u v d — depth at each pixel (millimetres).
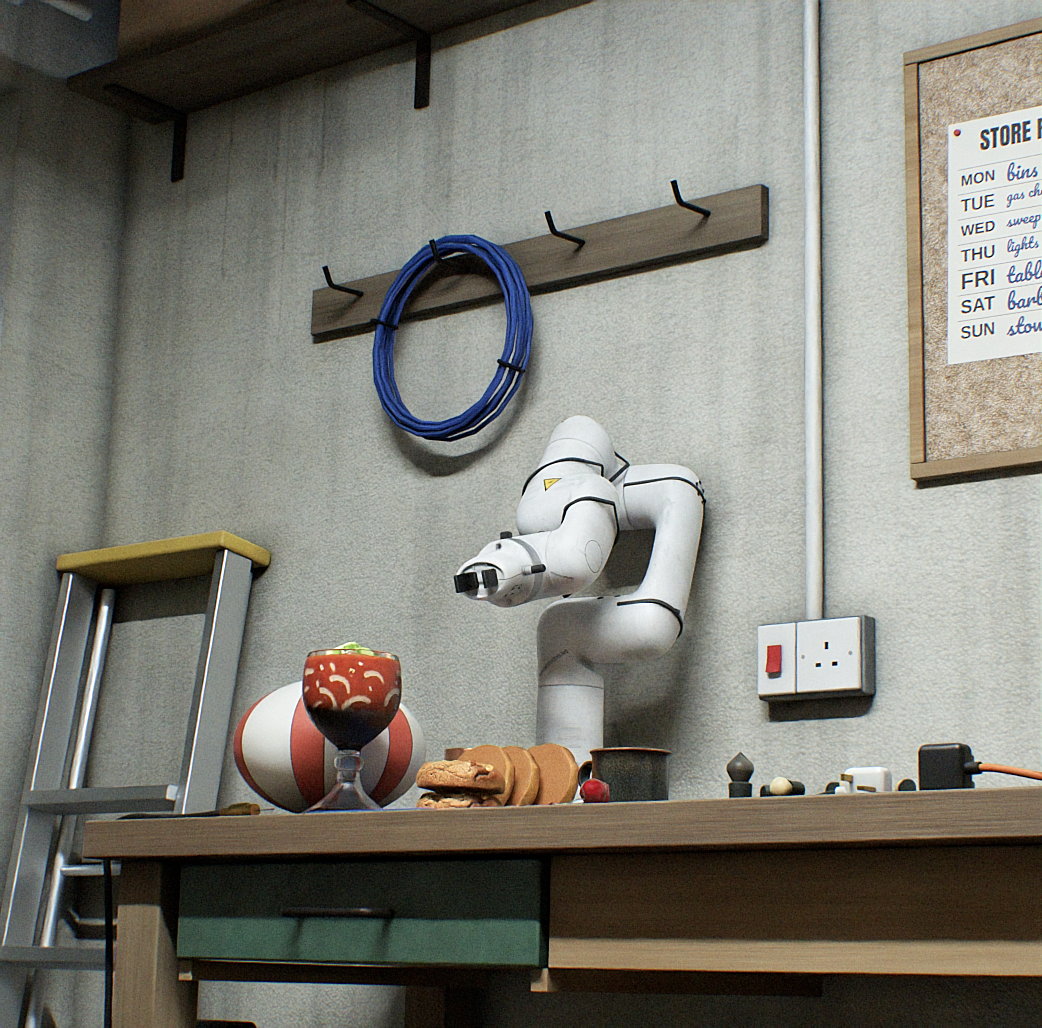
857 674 2518
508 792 2349
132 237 3540
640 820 1965
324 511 3153
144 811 3137
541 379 2941
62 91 3486
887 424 2593
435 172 3136
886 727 2521
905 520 2554
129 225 3550
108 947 2467
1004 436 2482
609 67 2966
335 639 3094
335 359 3195
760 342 2728
